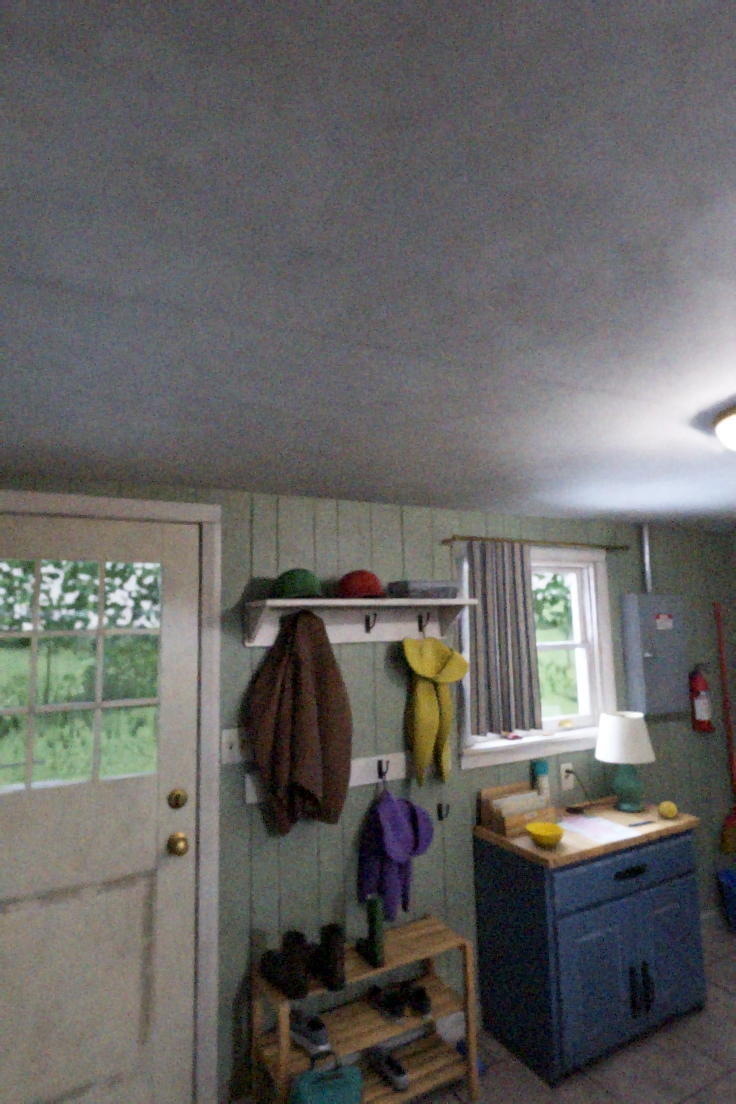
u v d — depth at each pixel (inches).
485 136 25.17
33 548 76.17
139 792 78.61
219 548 86.71
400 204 29.13
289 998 74.07
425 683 96.90
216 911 80.70
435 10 19.94
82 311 38.21
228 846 83.07
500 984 94.80
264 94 22.94
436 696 97.11
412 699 98.64
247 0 19.48
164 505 83.77
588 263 34.33
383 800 91.71
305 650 86.38
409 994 85.75
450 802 100.74
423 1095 84.42
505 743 105.60
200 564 85.82
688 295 38.00
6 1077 68.69
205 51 21.17
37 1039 70.46
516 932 92.23
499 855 96.15
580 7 19.95
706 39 21.16
